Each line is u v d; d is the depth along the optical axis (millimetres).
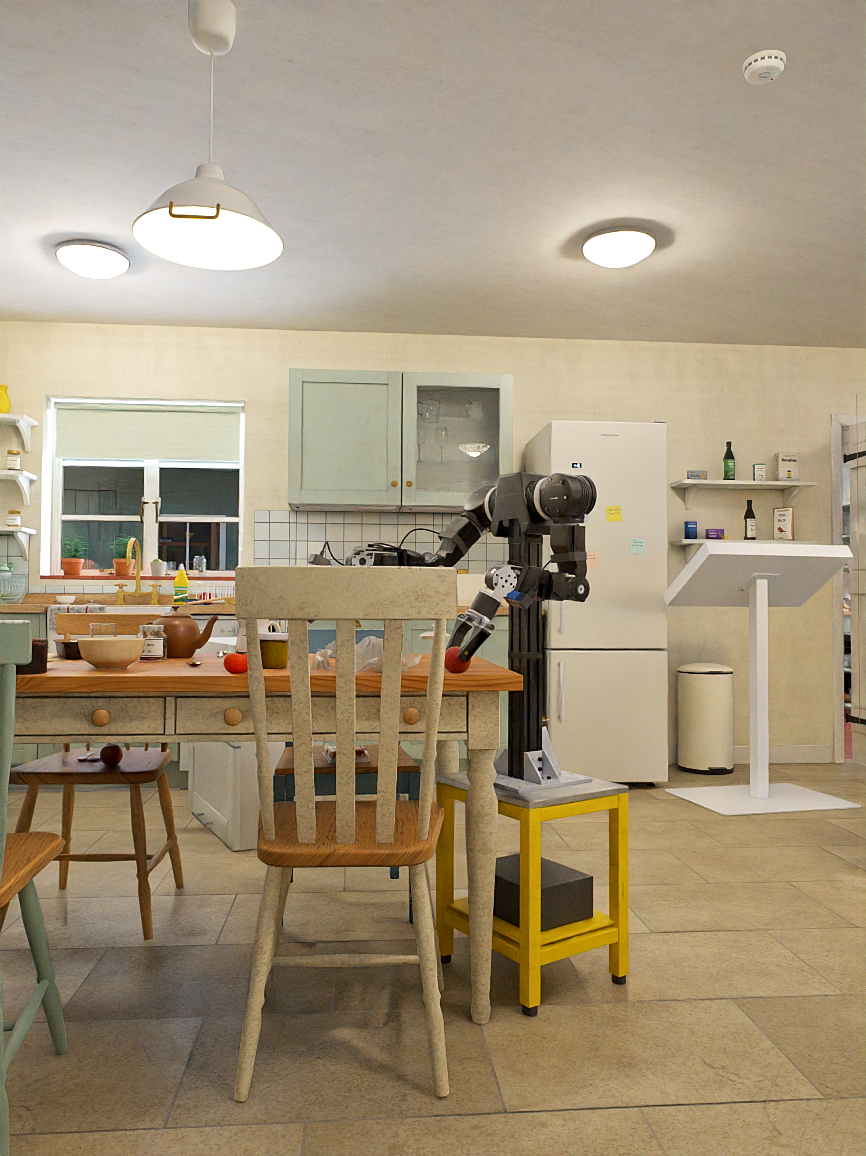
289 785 2374
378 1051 1716
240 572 1573
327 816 1823
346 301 4341
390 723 1591
